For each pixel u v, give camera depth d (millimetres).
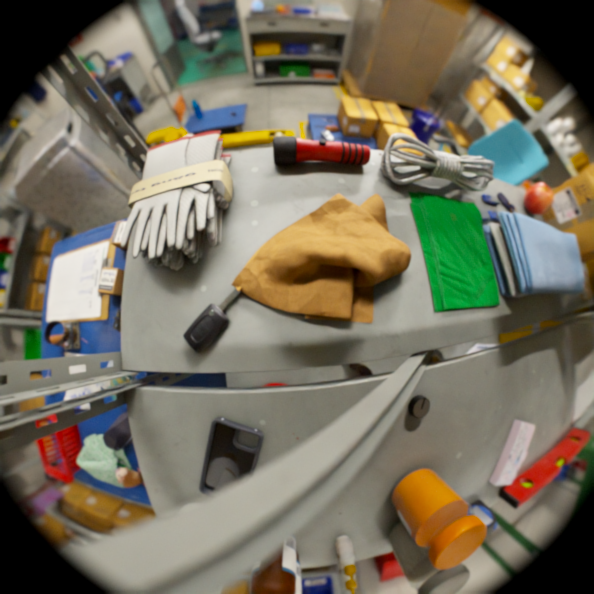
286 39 1369
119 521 708
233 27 2476
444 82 1704
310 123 1500
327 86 1848
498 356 256
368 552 193
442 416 239
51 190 663
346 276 236
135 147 227
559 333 270
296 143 251
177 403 229
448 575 87
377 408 114
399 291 265
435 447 230
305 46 1478
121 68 995
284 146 249
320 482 73
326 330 253
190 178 217
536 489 163
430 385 246
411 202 291
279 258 233
